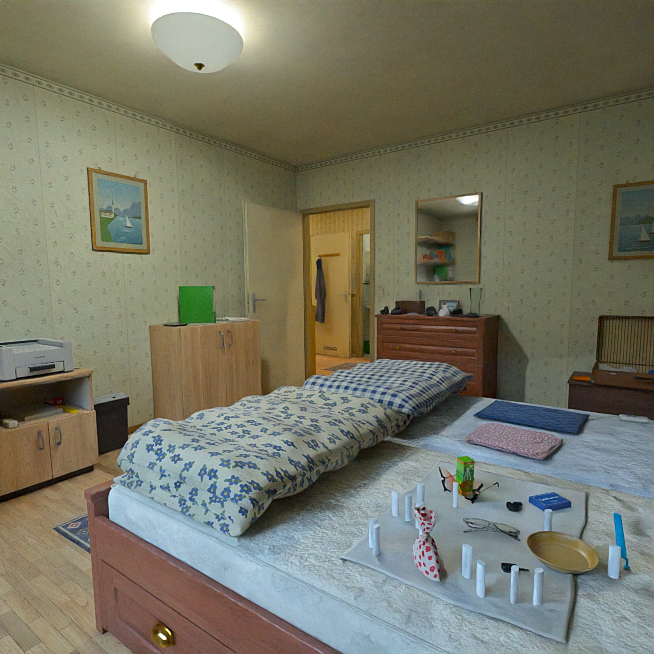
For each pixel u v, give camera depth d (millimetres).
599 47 2534
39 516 2211
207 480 1129
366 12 2187
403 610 844
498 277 3783
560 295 3518
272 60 2638
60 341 2599
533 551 1002
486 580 918
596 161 3292
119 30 2315
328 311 7155
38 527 2109
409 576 932
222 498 1096
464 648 759
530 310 3659
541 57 2638
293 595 945
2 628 1481
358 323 6982
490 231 3785
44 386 2908
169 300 3685
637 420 1957
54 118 2890
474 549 1026
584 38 2439
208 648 1100
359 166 4473
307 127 3751
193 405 3433
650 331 3179
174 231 3689
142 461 1297
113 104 3207
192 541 1146
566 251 3464
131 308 3408
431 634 792
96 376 3211
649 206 3120
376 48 2518
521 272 3671
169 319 3695
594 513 1189
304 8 2150
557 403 3606
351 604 877
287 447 1264
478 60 2665
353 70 2771
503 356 3821
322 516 1192
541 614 821
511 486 1344
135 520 1304
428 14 2208
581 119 3322
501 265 3759
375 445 1719
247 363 3897
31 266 2826
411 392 1948
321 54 2577
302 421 1495
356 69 2759
